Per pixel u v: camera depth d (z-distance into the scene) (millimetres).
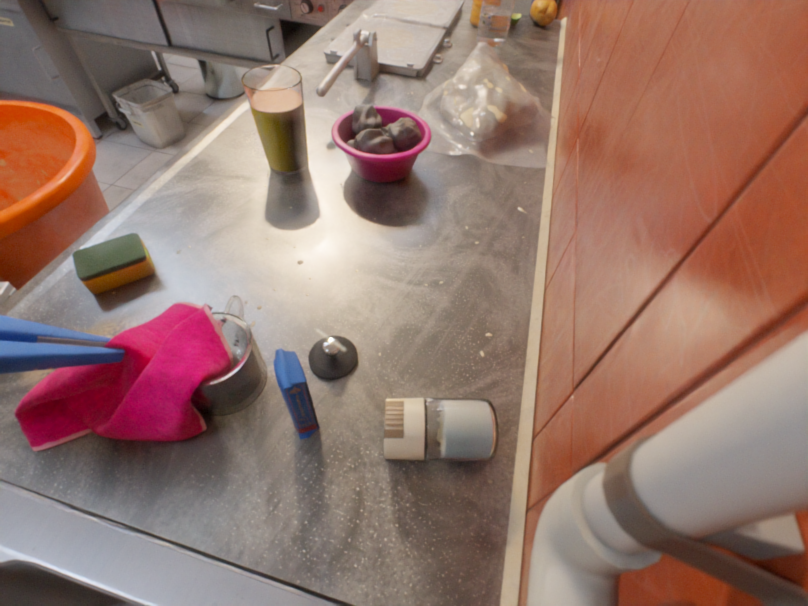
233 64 1834
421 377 473
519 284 571
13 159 1164
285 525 372
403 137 653
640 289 254
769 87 176
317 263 575
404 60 966
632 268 275
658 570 170
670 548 117
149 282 538
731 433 86
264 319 511
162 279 543
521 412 452
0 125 1104
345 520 377
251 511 377
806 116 153
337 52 973
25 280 943
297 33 2024
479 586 351
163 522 368
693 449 96
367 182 699
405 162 661
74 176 919
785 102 163
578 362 338
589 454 269
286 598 339
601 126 464
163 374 376
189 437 407
